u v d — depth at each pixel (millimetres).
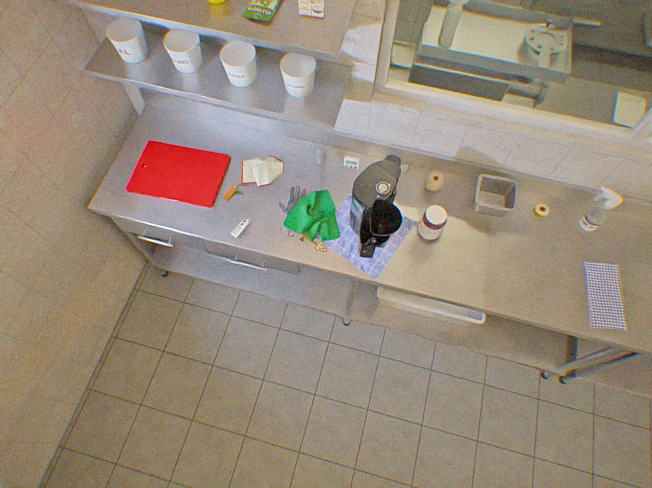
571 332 1796
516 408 2517
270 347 2644
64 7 1738
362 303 2556
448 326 2506
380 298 2431
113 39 1650
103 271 2424
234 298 2768
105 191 2039
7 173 1667
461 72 1929
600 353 2042
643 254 1937
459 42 1900
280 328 2695
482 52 1877
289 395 2532
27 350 1999
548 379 2585
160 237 2119
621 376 2402
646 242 1961
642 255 1935
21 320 1919
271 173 2055
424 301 2561
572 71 3595
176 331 2678
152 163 2088
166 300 2758
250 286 2592
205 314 2723
